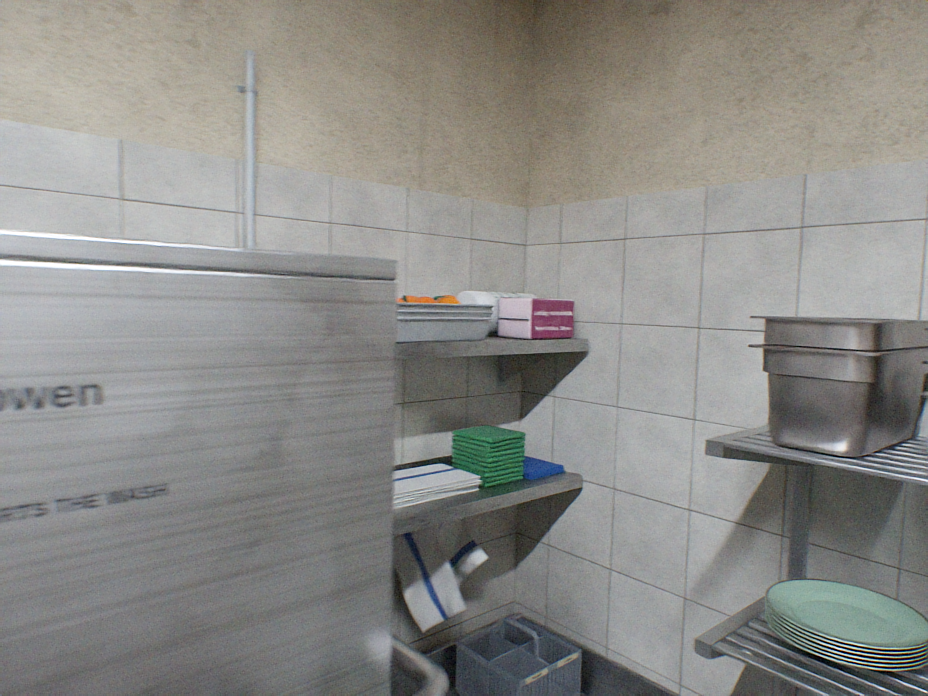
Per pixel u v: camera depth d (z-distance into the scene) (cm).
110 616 48.6
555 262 170.3
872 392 88.5
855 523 118.8
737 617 111.2
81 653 47.5
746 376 133.1
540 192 173.5
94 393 46.8
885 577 115.4
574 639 169.1
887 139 113.2
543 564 176.5
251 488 55.1
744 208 132.4
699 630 142.6
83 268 45.8
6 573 44.1
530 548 180.0
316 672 60.7
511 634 179.6
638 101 150.2
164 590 51.0
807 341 91.5
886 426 94.4
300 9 130.3
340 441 60.5
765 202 129.2
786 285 126.7
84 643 47.6
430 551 152.7
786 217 126.3
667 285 146.0
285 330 56.1
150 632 50.6
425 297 130.3
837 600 109.8
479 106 163.1
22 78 101.2
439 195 156.9
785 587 111.5
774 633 106.3
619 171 154.7
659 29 145.7
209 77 119.7
